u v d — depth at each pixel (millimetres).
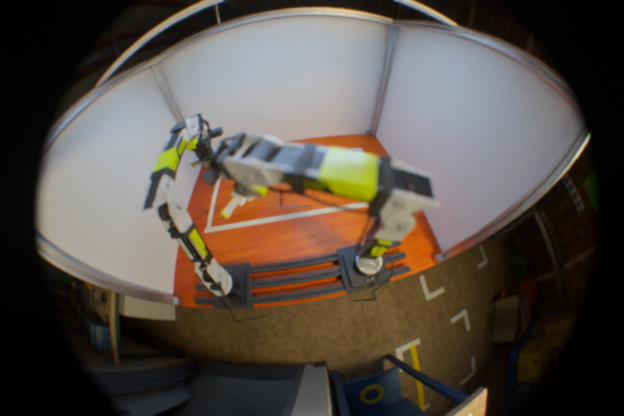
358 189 194
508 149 237
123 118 266
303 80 723
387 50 566
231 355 902
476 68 217
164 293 477
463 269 1222
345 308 1148
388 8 1818
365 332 1034
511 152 229
